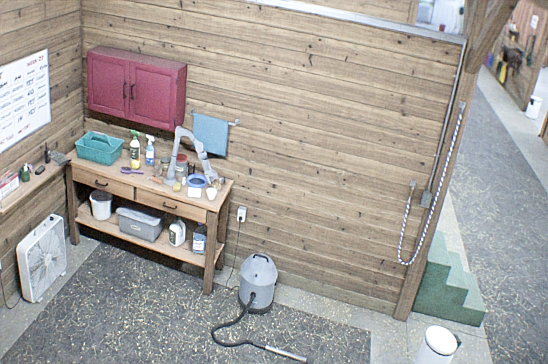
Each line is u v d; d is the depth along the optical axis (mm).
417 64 3309
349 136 3663
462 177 6672
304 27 3509
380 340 3797
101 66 3959
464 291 3900
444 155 3428
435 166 3482
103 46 4119
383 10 7264
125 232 4258
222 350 3579
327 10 3404
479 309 3925
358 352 3668
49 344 3402
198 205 3775
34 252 3660
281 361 3535
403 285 3895
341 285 4123
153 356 3449
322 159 3798
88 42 4194
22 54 3437
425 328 3947
